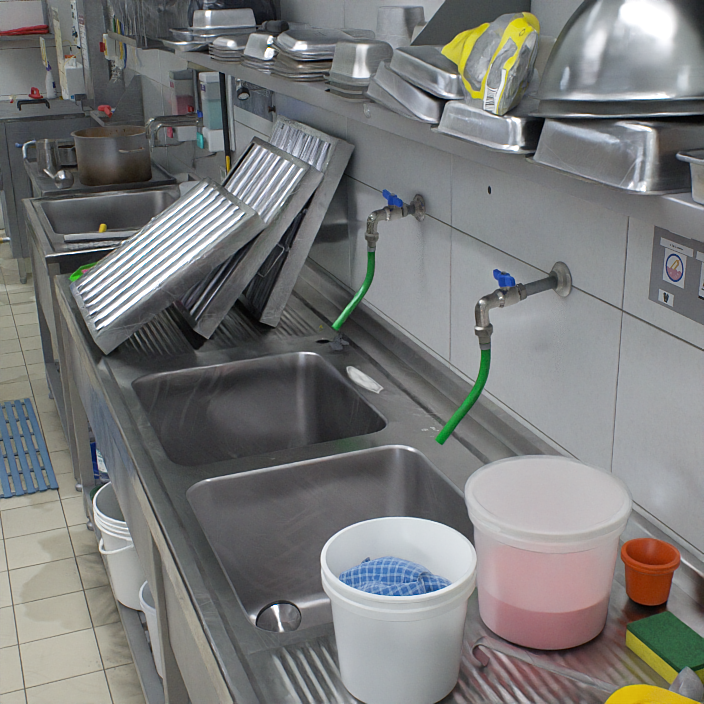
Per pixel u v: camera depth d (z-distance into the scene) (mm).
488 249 2017
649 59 1041
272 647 1438
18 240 5981
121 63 5382
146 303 2513
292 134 2874
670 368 1536
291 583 2034
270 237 2580
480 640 1382
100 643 2861
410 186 2320
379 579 1321
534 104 1341
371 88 1646
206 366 2442
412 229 2346
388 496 2053
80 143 4425
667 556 1516
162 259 2687
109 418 2240
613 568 1417
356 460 2003
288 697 1340
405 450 2016
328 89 1849
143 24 3540
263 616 1910
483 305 1723
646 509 1646
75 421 3289
